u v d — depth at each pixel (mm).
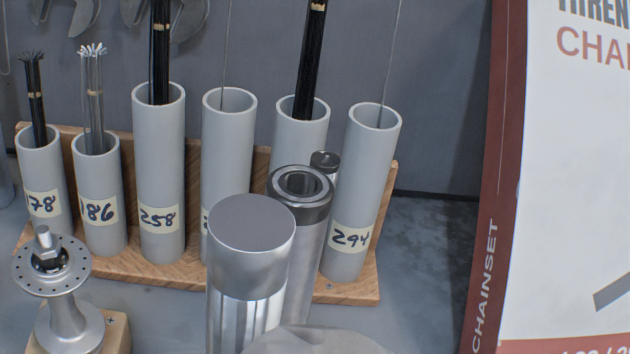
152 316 454
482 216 438
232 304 286
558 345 376
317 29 383
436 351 460
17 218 516
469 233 588
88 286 467
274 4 482
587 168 380
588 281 379
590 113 382
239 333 300
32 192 440
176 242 479
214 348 319
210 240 273
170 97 429
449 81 524
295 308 366
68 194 497
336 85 528
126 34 497
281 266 279
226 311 291
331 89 531
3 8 475
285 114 433
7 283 450
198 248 508
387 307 495
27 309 433
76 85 527
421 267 540
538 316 375
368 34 498
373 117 440
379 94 533
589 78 382
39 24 487
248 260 266
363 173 426
